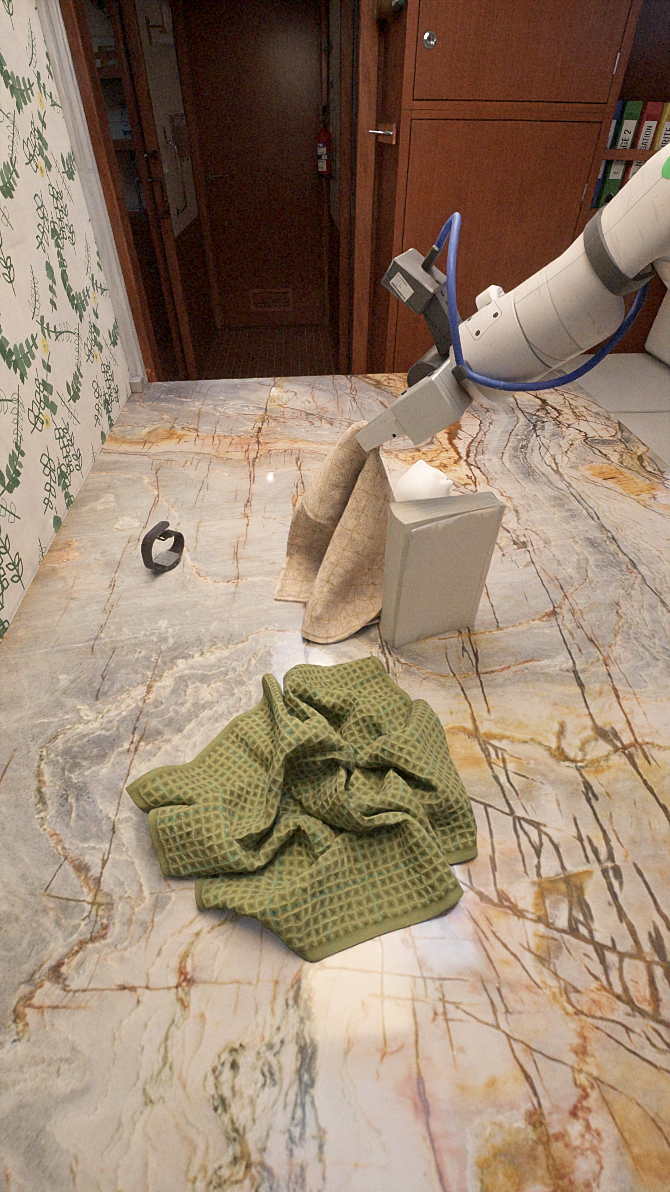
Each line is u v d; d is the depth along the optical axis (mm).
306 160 3446
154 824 425
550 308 363
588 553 735
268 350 3749
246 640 617
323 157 2931
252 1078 333
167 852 420
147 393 1167
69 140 881
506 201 1593
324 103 3213
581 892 414
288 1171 301
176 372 3441
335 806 429
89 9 2853
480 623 636
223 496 849
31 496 707
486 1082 330
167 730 528
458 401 424
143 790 443
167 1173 300
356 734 494
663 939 388
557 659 593
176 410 1098
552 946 387
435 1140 310
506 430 1021
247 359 3613
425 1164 303
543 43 1344
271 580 696
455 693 560
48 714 542
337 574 595
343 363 3310
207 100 3201
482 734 522
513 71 1382
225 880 412
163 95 2690
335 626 620
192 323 3262
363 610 636
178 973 376
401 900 408
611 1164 300
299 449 965
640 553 735
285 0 2913
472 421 1051
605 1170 299
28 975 374
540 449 963
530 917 401
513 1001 362
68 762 501
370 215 1939
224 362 3572
